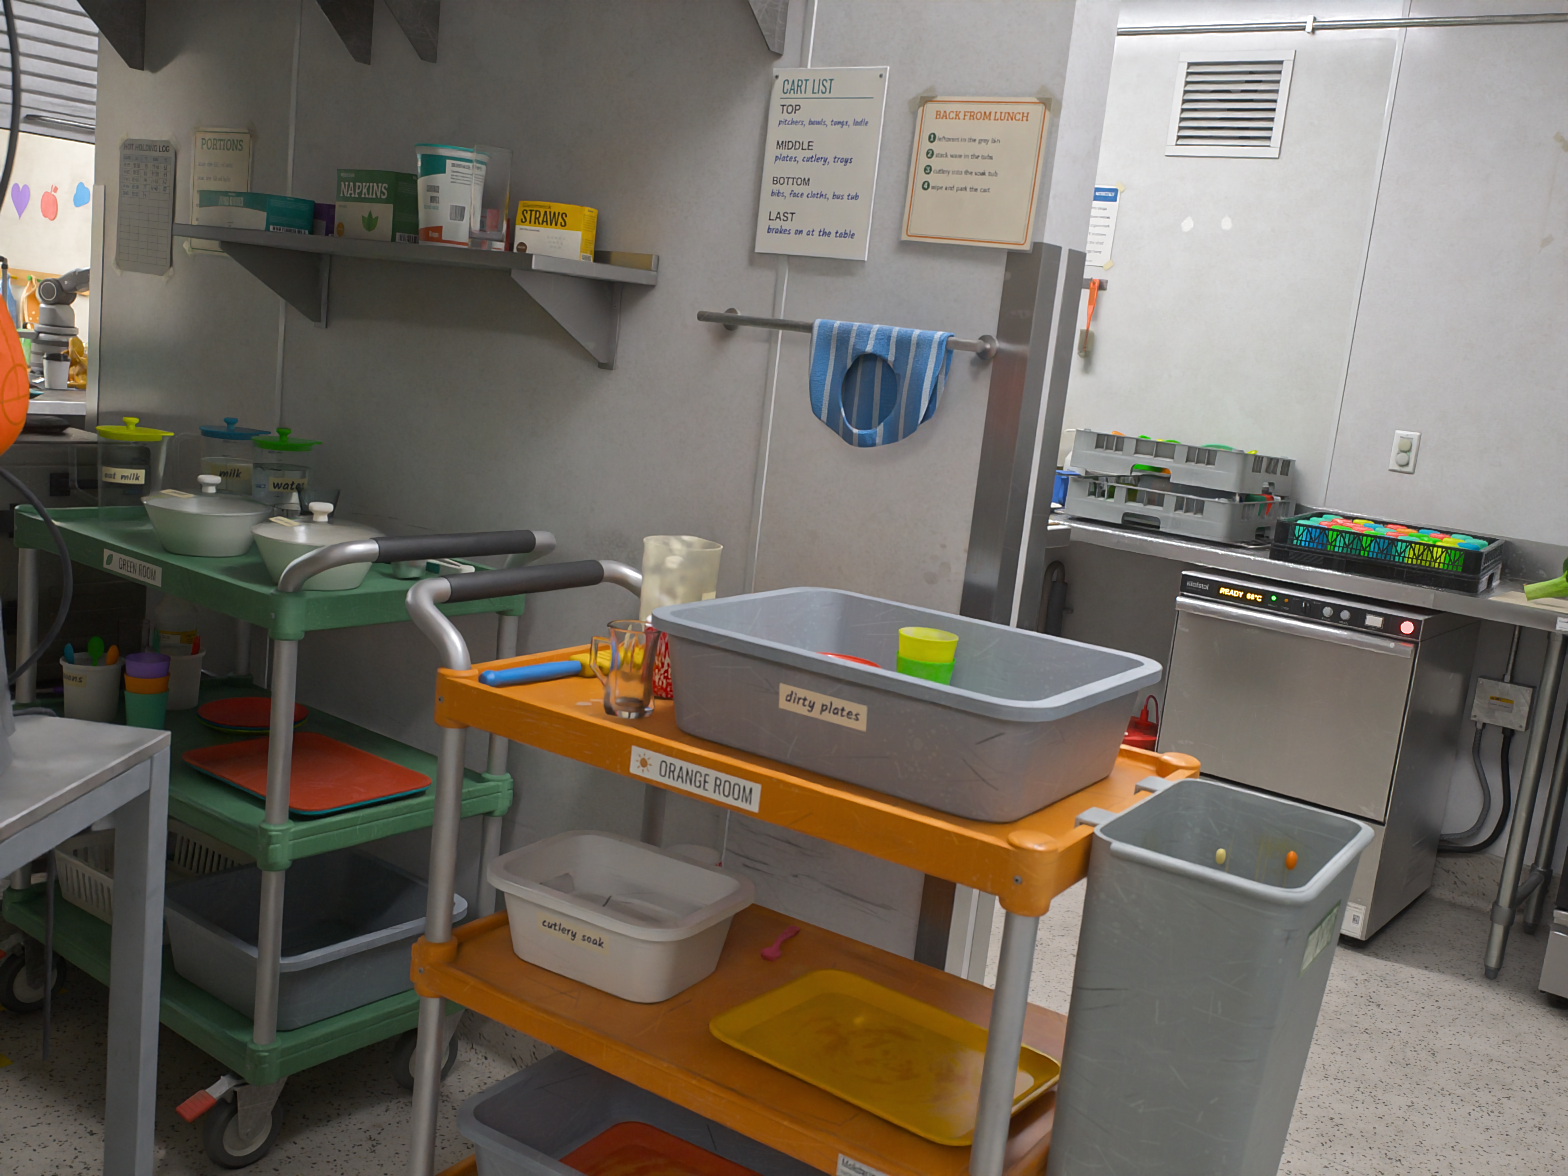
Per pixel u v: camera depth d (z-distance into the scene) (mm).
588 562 2108
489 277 2556
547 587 2032
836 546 2152
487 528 2603
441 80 2596
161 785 1594
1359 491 4250
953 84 1985
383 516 2775
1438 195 4070
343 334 2811
